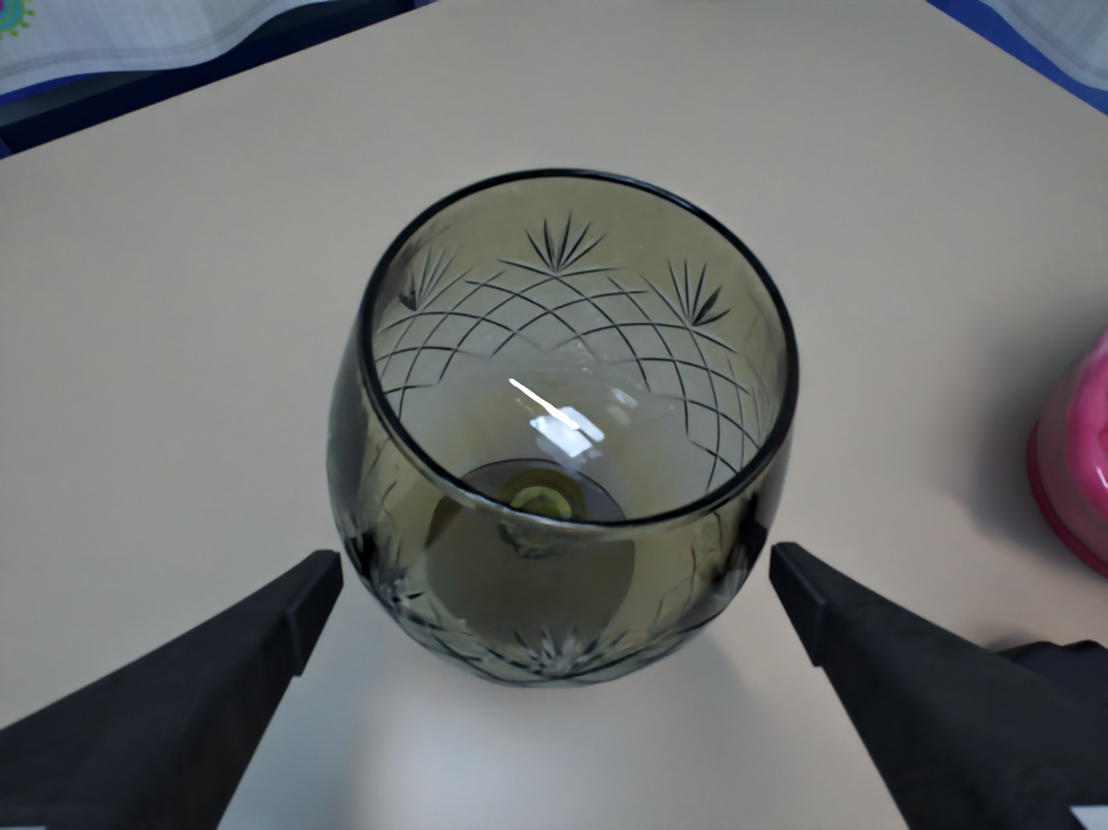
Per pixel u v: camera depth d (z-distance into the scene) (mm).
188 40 287
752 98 327
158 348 228
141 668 87
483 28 331
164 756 72
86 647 183
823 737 192
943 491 234
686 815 179
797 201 296
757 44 349
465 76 312
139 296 237
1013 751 70
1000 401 255
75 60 281
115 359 224
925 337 266
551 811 176
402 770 177
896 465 237
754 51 345
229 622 98
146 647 184
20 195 252
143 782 68
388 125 291
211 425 217
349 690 184
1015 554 225
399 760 178
